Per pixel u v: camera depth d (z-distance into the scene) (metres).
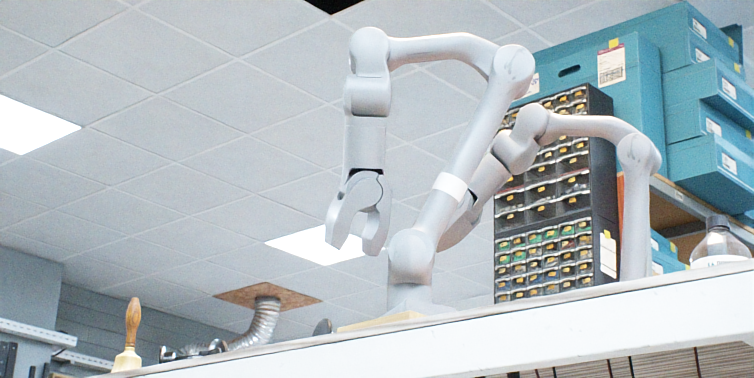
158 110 6.158
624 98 4.039
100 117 6.264
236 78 5.799
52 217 7.668
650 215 4.262
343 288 8.852
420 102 5.969
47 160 6.812
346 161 1.873
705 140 3.983
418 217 1.794
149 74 5.792
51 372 8.689
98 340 9.053
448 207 1.794
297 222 7.604
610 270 3.744
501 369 1.523
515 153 2.349
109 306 9.200
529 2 5.061
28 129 6.410
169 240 7.996
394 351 1.628
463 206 2.347
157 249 8.182
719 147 3.974
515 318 1.524
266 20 5.278
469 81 5.744
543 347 1.485
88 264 8.537
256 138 6.428
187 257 8.318
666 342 1.386
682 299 1.391
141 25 5.357
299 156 6.640
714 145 3.956
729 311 1.351
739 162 4.068
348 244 7.928
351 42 1.882
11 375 8.005
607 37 4.393
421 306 1.697
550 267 3.795
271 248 8.086
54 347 8.376
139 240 8.026
